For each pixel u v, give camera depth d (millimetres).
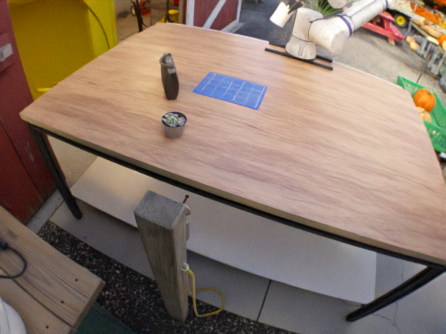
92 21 1659
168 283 749
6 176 1246
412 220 746
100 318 638
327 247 1360
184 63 1349
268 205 763
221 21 3696
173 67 1015
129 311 1244
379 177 880
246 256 1304
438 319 1171
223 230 1403
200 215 1458
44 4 1456
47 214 1585
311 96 1227
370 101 1282
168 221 485
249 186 808
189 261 1491
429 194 836
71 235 1513
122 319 1205
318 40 1316
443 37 4090
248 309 1309
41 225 1519
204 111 1056
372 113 1195
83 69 1263
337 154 947
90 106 1032
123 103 1059
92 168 1620
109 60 1343
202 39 1623
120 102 1063
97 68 1273
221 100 1122
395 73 4033
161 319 1236
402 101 1357
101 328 659
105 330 690
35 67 1822
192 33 1696
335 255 1325
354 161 928
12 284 475
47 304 466
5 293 454
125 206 1450
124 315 1223
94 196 1473
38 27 1577
